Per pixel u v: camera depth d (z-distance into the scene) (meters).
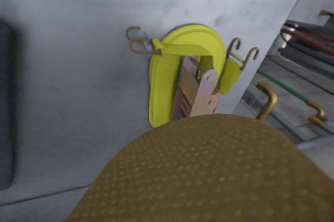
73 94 0.152
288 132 0.563
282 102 0.737
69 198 0.256
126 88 0.167
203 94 0.133
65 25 0.114
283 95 0.805
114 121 0.193
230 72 0.175
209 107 0.150
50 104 0.152
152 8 0.125
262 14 0.159
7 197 0.227
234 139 0.072
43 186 0.236
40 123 0.162
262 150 0.061
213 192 0.051
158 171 0.069
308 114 0.690
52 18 0.109
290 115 0.658
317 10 0.759
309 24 0.814
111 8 0.116
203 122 0.098
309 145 0.468
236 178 0.053
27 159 0.190
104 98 0.166
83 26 0.118
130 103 0.182
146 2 0.121
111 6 0.115
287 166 0.051
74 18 0.113
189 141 0.084
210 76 0.120
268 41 0.185
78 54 0.130
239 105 0.653
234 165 0.058
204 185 0.054
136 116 0.199
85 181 0.264
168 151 0.080
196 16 0.140
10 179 0.189
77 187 0.269
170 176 0.063
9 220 0.223
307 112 0.703
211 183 0.054
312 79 1.082
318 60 1.108
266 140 0.066
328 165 0.469
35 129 0.165
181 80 0.162
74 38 0.121
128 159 0.085
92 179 0.267
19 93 0.136
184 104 0.192
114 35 0.129
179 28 0.139
